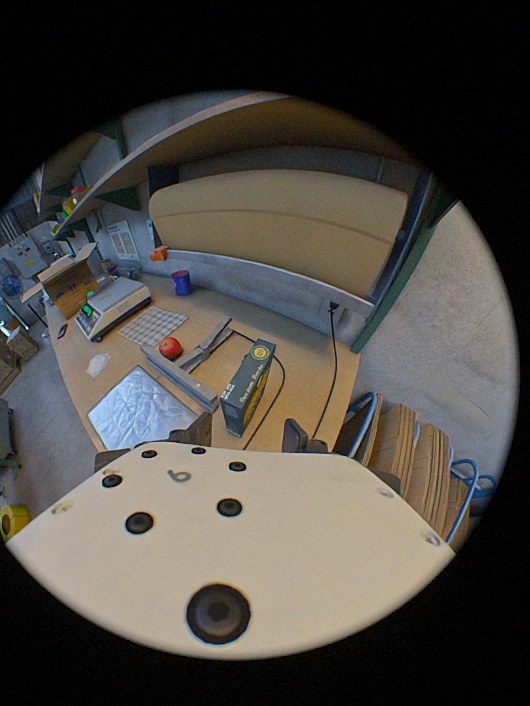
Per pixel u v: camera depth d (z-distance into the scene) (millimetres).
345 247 218
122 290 625
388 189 119
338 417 387
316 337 557
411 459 351
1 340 1455
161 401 425
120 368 500
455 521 222
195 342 553
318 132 115
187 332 585
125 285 656
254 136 166
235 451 63
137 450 55
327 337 557
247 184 218
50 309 898
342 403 409
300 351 519
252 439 368
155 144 157
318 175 161
